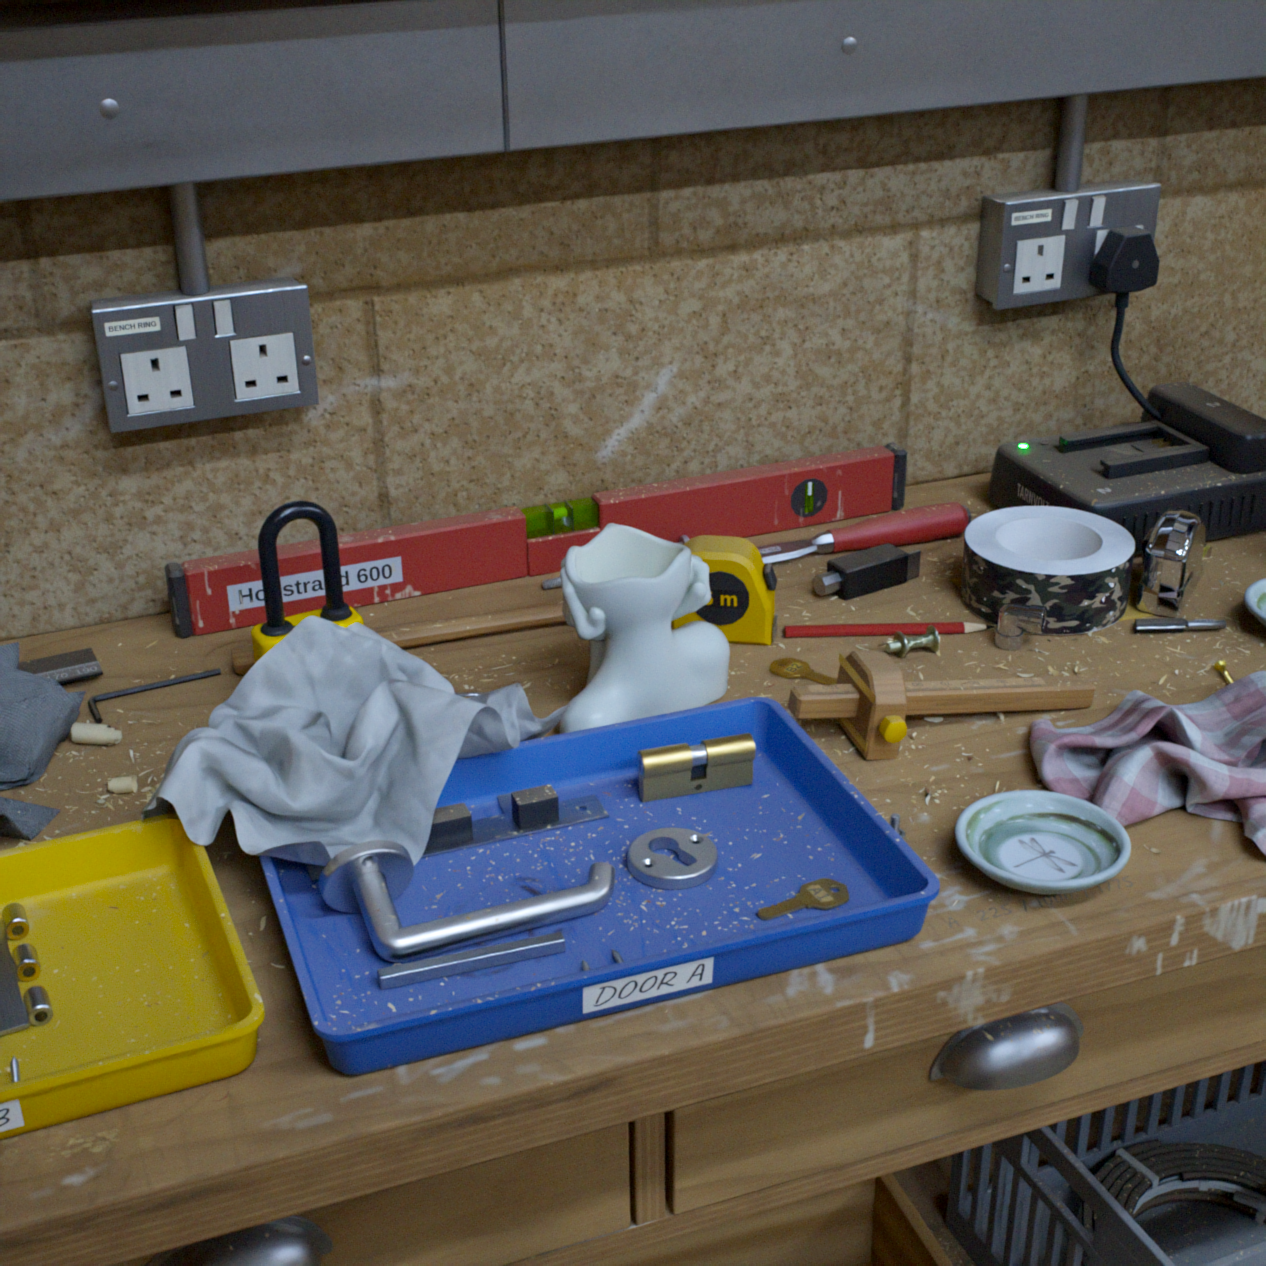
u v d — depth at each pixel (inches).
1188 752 40.42
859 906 36.17
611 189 51.50
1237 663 48.00
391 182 49.16
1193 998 42.82
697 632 45.98
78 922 38.40
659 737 43.31
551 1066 34.12
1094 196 55.63
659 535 54.84
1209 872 39.37
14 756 43.31
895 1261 60.64
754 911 38.23
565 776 42.80
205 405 48.42
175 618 50.28
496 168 50.03
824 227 54.44
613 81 46.09
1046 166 56.28
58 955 37.37
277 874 39.62
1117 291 56.22
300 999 36.09
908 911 36.63
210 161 43.39
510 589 53.10
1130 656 48.49
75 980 36.61
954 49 49.11
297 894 39.16
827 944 36.34
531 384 53.24
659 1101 34.93
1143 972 38.38
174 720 46.45
